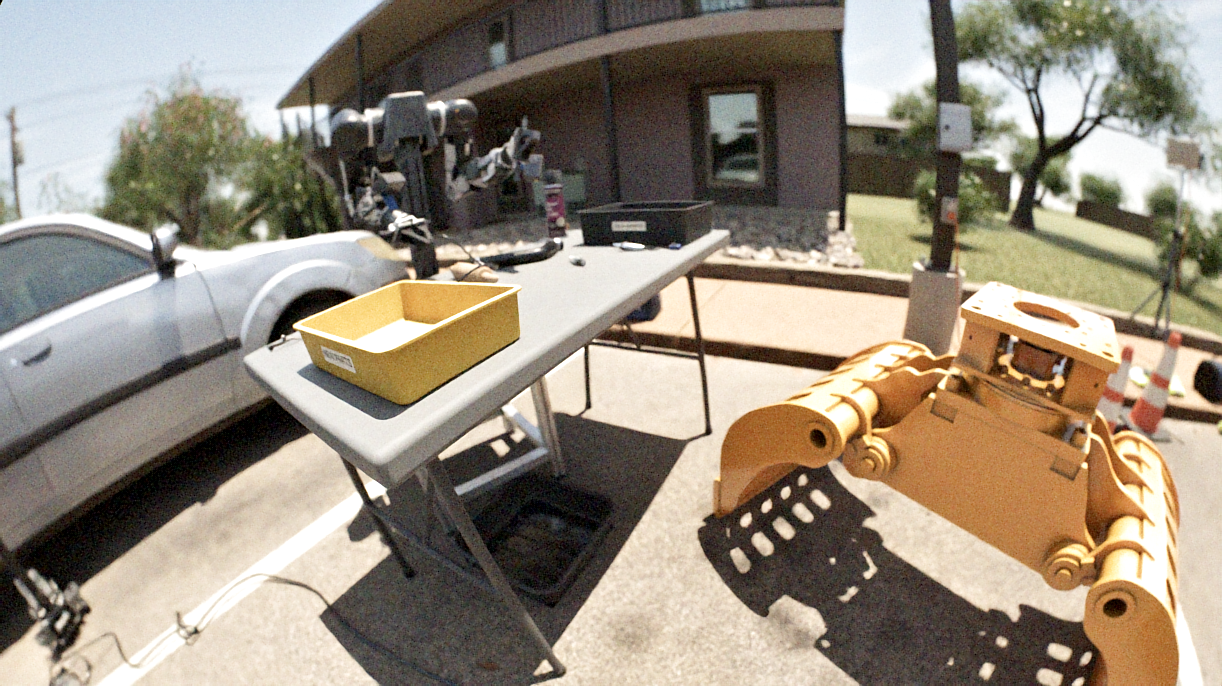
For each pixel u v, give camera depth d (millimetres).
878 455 702
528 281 818
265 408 1819
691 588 905
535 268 930
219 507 1055
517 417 1446
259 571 837
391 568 949
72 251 842
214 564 803
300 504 1150
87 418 581
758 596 857
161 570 688
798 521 1065
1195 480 559
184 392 999
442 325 397
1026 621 559
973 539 847
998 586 683
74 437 520
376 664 664
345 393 412
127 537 741
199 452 1373
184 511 983
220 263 1130
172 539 832
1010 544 485
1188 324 1508
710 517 1126
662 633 793
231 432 1570
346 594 839
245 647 586
